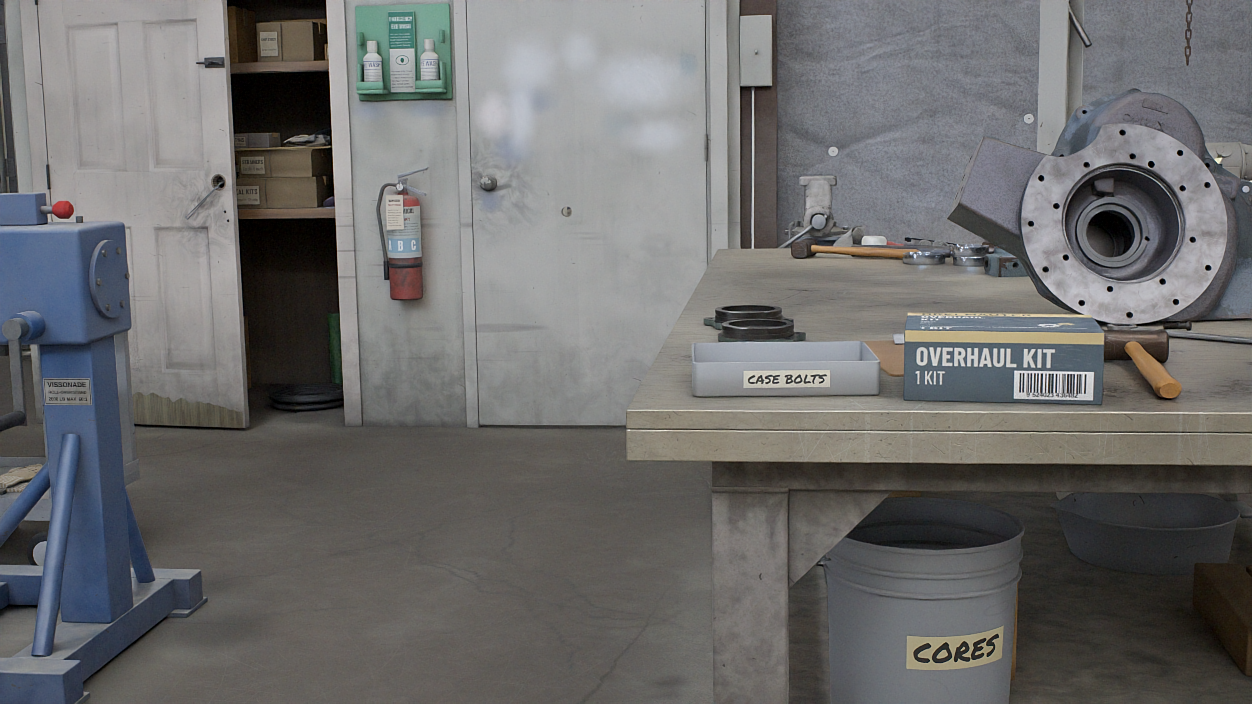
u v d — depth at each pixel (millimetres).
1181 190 2502
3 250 3062
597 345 5686
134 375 5877
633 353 5675
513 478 4939
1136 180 2534
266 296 6858
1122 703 2422
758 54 5431
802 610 2926
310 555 4066
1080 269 2473
